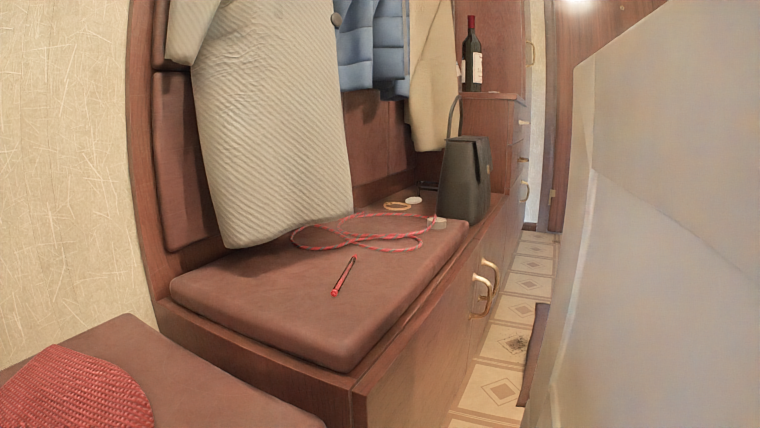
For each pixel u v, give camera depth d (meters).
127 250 0.449
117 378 0.288
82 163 0.371
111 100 0.396
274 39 0.445
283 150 0.482
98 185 0.398
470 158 0.831
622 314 0.167
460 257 0.691
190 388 0.308
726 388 0.062
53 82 0.310
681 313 0.103
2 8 0.206
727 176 0.073
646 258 0.145
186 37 0.390
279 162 0.482
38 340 0.309
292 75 0.469
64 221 0.353
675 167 0.110
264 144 0.464
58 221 0.345
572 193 0.310
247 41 0.434
